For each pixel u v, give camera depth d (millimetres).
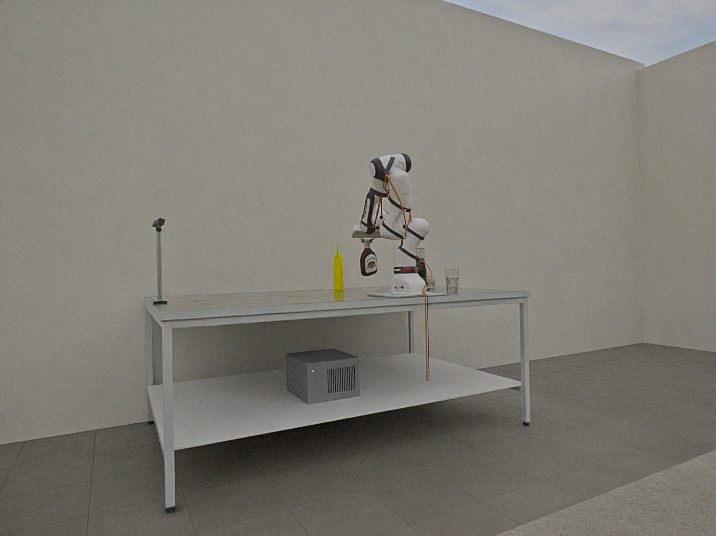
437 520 1661
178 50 2934
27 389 2544
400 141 3710
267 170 3194
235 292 3081
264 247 3177
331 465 2139
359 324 3514
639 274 5179
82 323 2669
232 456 2265
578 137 4726
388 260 3642
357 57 3537
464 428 2587
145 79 2842
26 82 2560
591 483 1915
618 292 4998
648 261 5132
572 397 3140
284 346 3234
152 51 2863
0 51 2508
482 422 2680
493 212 4167
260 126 3176
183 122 2942
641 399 3063
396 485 1932
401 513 1712
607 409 2870
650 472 2004
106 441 2499
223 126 3059
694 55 4699
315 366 2332
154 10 2871
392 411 2916
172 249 2901
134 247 2801
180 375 2913
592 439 2389
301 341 3294
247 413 2192
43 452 2364
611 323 4935
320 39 3395
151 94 2857
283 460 2206
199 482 1995
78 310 2661
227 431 1954
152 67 2862
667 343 4970
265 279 3177
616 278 4985
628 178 5109
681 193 4825
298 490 1905
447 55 3946
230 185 3075
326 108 3410
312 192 3349
